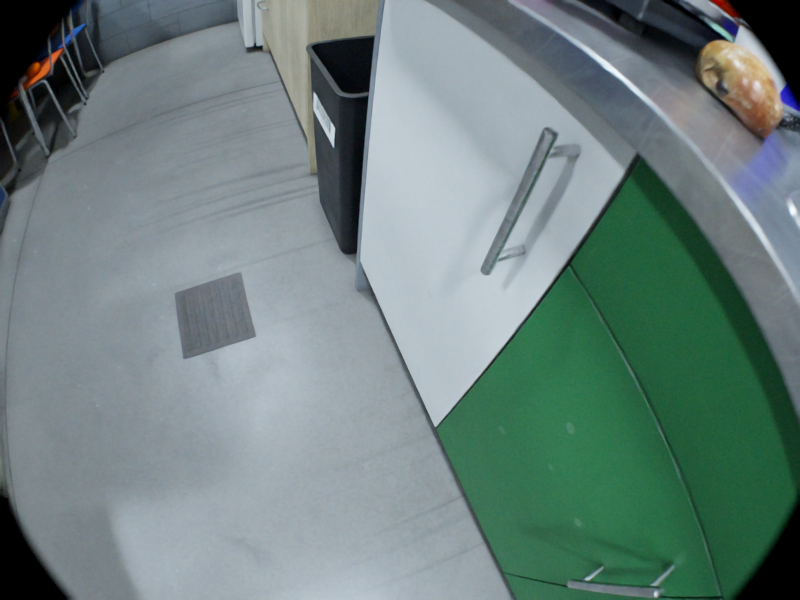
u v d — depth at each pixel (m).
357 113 0.758
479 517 0.721
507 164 0.361
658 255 0.230
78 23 1.416
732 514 0.183
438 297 0.616
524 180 0.282
